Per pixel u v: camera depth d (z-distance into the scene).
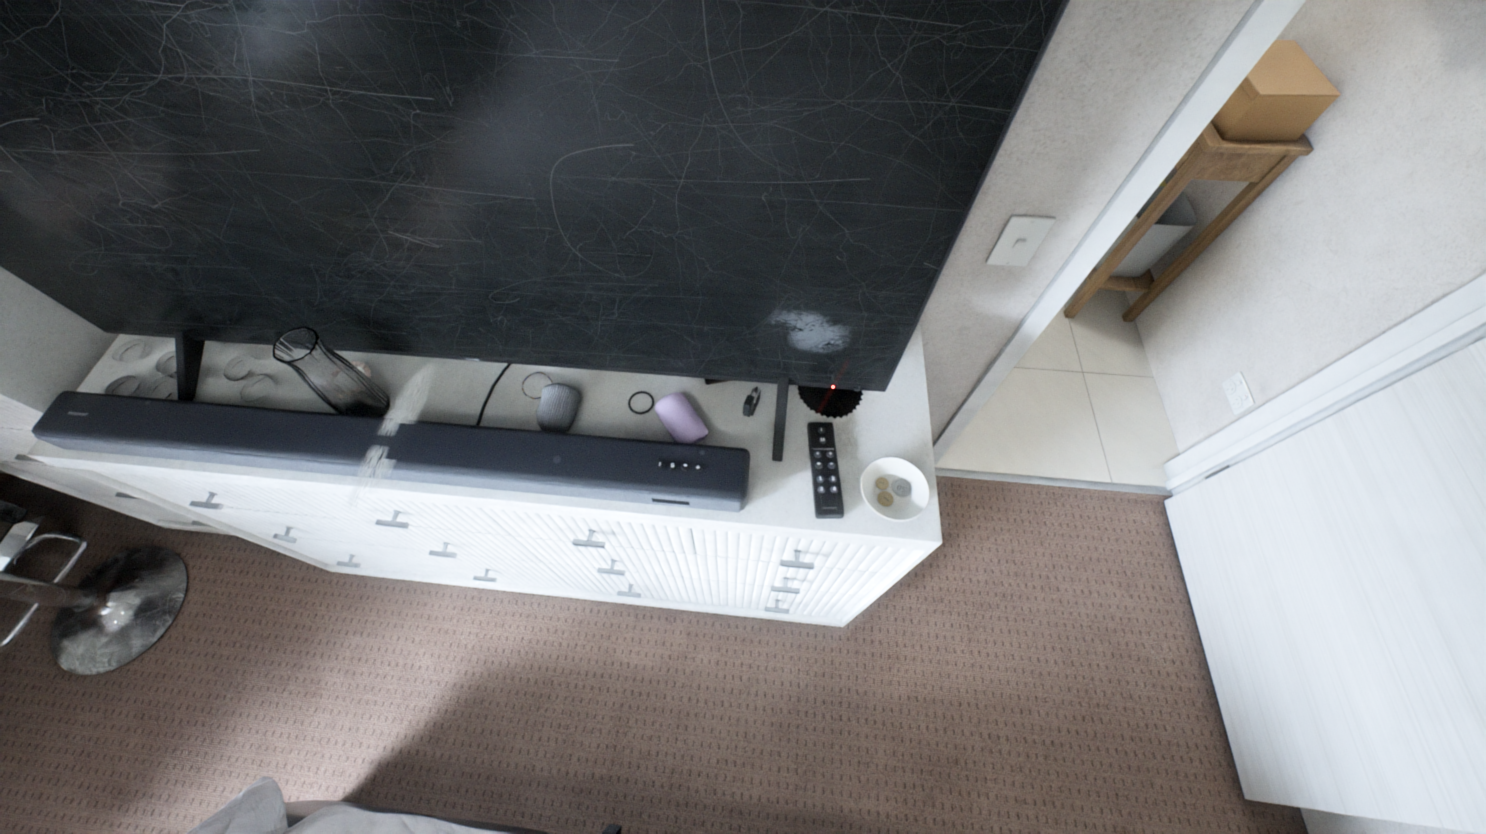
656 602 1.665
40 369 1.038
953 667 1.654
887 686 1.634
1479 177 1.196
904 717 1.593
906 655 1.673
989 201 0.953
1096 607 1.725
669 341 0.891
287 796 1.540
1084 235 0.994
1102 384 2.118
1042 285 1.108
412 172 0.652
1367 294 1.400
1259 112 1.516
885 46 0.479
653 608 1.760
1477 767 1.022
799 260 0.708
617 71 0.523
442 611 1.773
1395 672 1.165
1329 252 1.502
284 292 0.887
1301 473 1.412
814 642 1.698
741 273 0.739
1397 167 1.354
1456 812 1.044
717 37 0.487
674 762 1.555
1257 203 1.735
